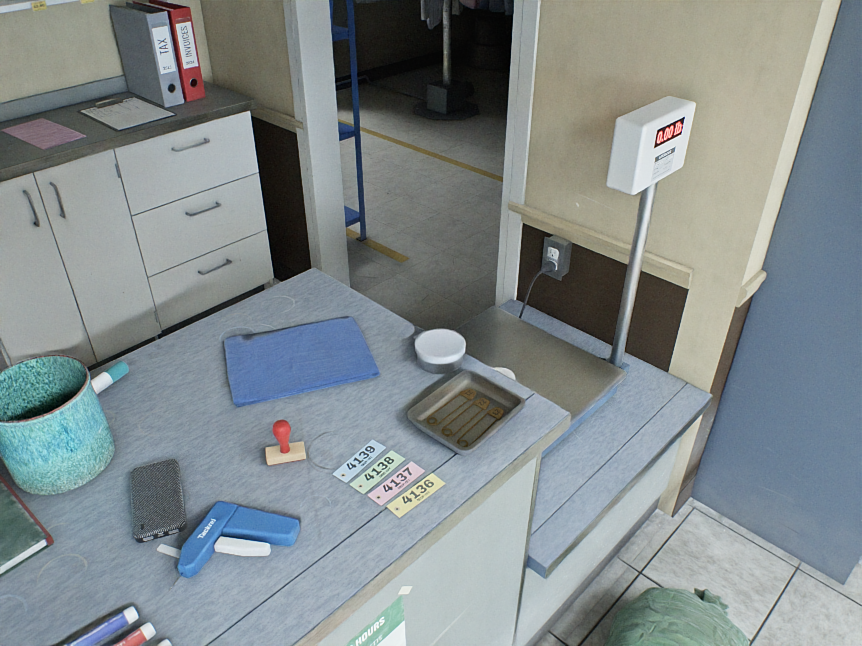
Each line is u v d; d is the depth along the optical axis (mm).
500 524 1234
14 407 1023
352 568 892
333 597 858
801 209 1570
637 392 1819
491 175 4237
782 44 1352
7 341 2282
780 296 1692
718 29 1426
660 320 1837
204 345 1284
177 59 2465
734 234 1591
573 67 1703
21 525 921
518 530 1311
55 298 2345
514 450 1066
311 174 2676
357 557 906
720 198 1579
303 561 901
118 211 2386
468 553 1184
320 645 946
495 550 1268
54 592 859
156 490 977
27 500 980
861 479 1737
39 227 2211
